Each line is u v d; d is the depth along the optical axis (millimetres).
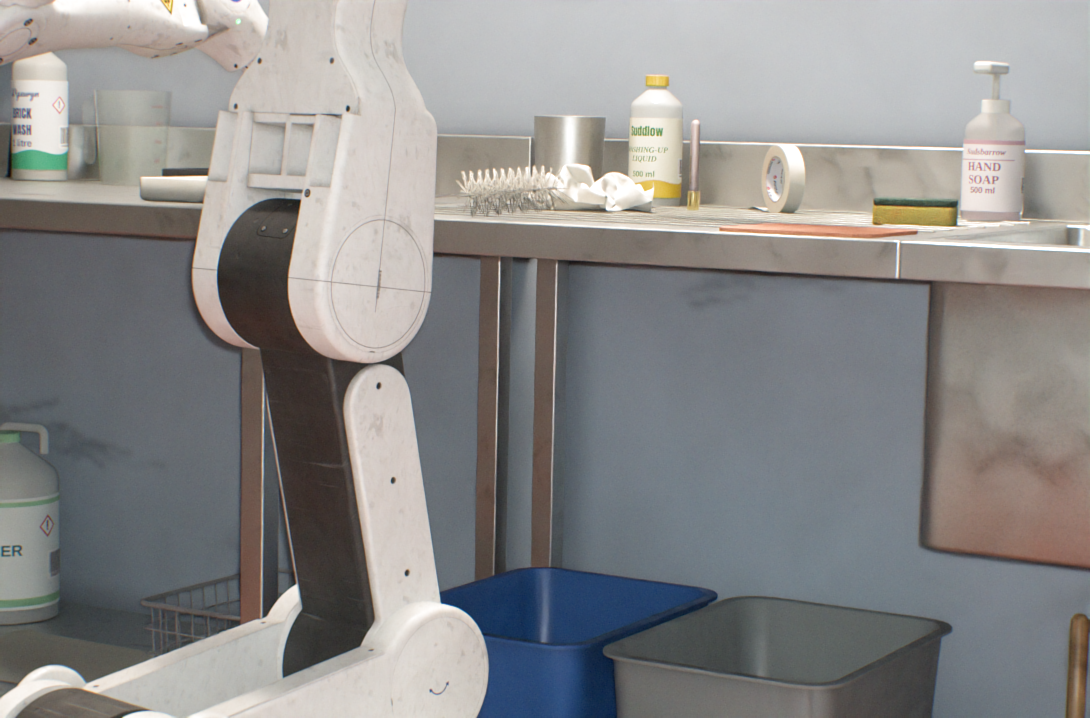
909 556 3079
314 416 2292
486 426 3327
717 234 2465
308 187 2202
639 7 3219
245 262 2249
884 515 3093
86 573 3830
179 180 2922
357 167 2197
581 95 3278
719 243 2464
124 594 3791
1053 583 2981
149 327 3718
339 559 2329
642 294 3253
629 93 3238
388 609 2326
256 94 2294
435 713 2340
